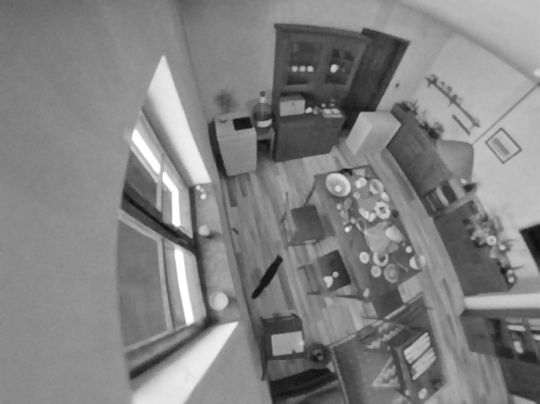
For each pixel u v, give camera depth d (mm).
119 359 147
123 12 257
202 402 271
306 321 1905
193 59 1529
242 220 2492
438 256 2263
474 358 1396
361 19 1404
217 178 2374
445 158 728
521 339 878
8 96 71
